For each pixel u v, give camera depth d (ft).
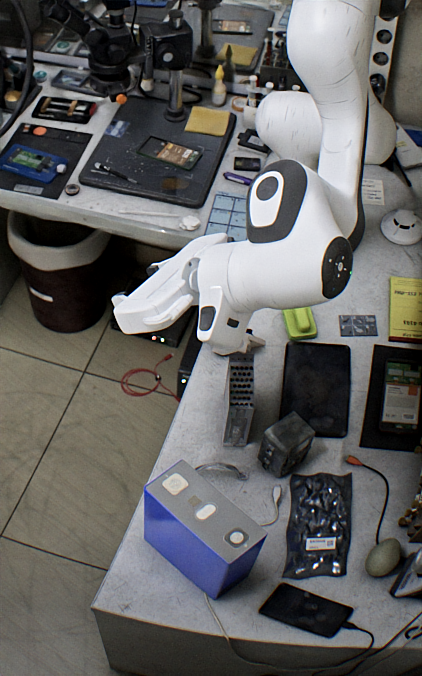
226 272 2.951
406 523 3.366
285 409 4.093
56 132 6.303
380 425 3.904
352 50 3.091
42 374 7.322
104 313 7.896
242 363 3.947
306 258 2.718
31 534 5.900
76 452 6.586
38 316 7.729
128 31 5.627
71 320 7.547
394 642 2.695
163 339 7.444
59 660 4.790
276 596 3.120
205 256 3.076
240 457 3.902
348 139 3.223
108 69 5.722
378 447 3.813
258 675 3.668
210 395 4.259
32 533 5.908
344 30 3.076
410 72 5.814
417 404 3.976
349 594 3.062
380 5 3.474
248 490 3.724
